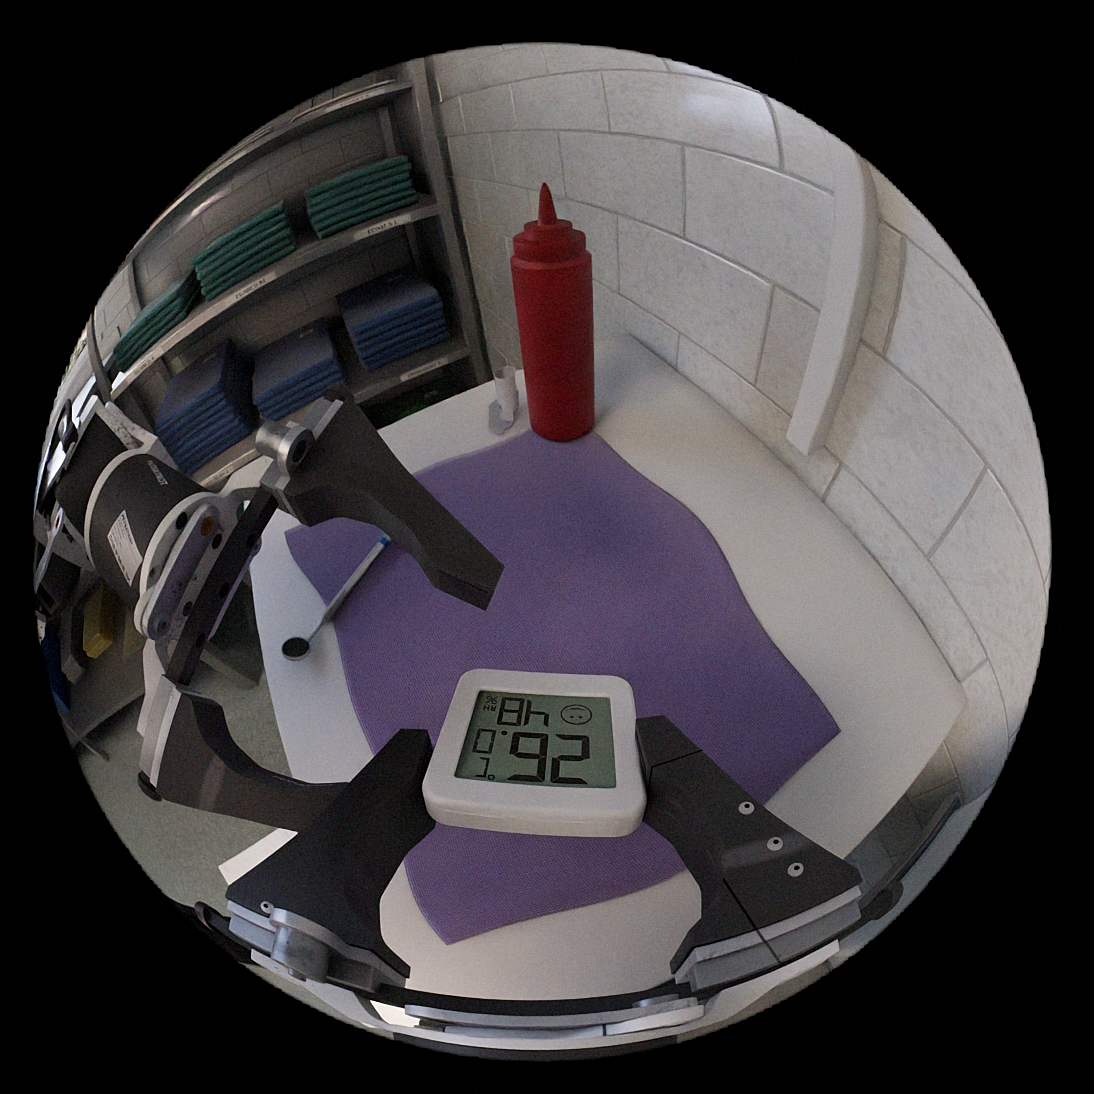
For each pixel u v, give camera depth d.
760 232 0.244
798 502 0.329
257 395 0.837
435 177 0.622
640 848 0.213
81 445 0.107
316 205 0.594
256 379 0.882
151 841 0.751
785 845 0.079
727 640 0.275
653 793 0.114
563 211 0.445
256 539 0.146
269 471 0.142
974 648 0.206
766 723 0.242
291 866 0.079
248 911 0.060
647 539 0.323
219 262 0.557
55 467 0.091
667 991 0.053
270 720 1.035
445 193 0.659
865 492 0.283
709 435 0.376
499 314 0.821
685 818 0.103
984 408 0.145
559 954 0.180
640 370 0.434
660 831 0.115
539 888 0.205
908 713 0.225
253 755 0.978
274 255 0.630
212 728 0.116
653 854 0.210
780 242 0.234
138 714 1.036
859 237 0.154
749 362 0.338
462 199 0.672
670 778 0.108
